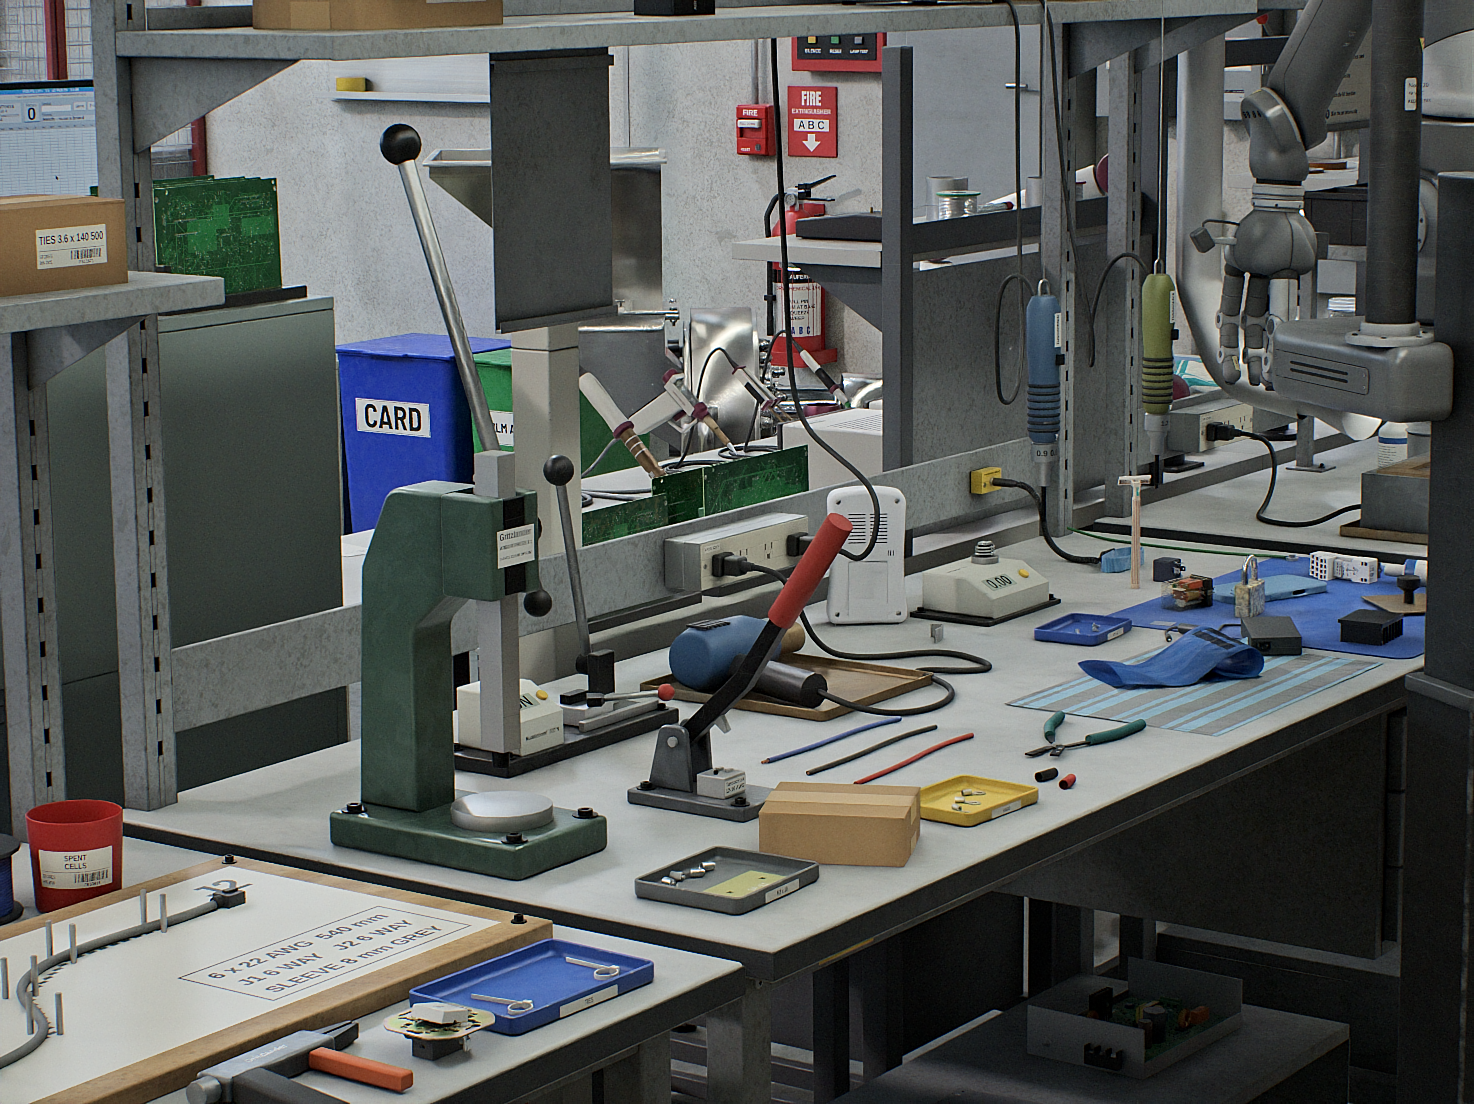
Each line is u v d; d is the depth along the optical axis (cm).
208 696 318.9
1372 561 412.9
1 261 266.2
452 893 285.8
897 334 427.8
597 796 314.7
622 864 291.6
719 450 522.7
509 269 345.5
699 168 877.9
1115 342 458.1
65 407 351.3
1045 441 357.7
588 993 252.0
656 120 883.6
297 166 959.9
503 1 341.0
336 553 388.6
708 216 878.6
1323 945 387.8
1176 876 397.8
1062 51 435.5
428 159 631.0
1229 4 416.5
